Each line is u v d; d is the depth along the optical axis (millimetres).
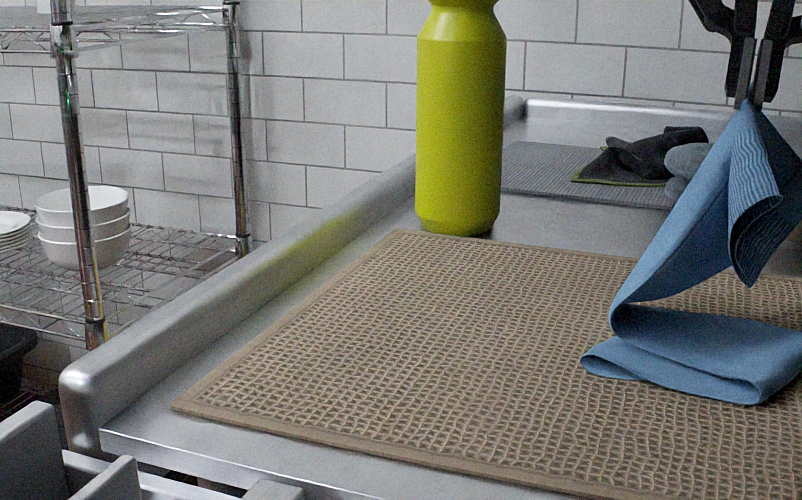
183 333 499
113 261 1343
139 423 437
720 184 477
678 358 491
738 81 467
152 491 410
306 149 1472
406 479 393
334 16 1376
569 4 1240
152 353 472
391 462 407
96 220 1292
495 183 722
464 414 445
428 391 468
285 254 615
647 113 1200
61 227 1278
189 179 1579
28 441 399
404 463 406
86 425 436
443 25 674
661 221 775
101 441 434
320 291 605
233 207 1564
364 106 1408
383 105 1396
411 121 1388
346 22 1372
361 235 732
